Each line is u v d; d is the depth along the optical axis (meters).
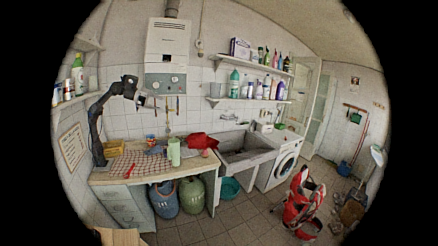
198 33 0.957
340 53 1.393
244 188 1.588
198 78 1.110
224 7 0.945
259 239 0.895
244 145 1.630
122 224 0.622
